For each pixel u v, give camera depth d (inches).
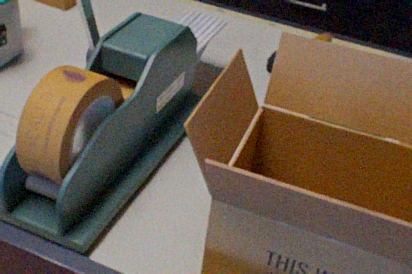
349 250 17.78
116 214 23.25
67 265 18.24
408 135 22.07
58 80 20.38
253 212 18.14
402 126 22.06
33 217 21.63
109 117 21.67
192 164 26.32
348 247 17.72
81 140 23.33
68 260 18.41
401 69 21.67
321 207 15.60
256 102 23.13
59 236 21.04
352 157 23.20
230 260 20.02
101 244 21.88
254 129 22.77
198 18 31.75
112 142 22.37
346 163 23.47
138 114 23.93
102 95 21.27
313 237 18.02
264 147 24.52
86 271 18.12
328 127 22.84
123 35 24.87
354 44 38.23
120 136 22.91
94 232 21.37
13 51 31.68
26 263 18.99
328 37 36.68
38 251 18.59
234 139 20.84
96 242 21.94
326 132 22.99
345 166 23.56
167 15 39.10
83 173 20.86
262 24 39.43
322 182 24.43
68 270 18.19
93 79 20.67
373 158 22.88
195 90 31.60
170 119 27.73
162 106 26.28
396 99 21.93
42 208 22.05
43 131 19.70
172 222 23.19
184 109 28.56
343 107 22.56
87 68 23.97
